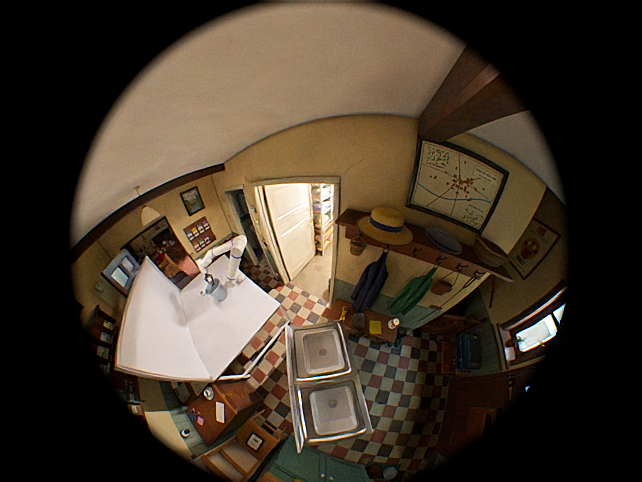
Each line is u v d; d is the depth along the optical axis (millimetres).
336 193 803
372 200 717
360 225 625
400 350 1207
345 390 622
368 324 1327
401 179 539
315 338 1110
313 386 578
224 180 1450
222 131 363
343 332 986
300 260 2625
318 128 559
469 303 931
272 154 830
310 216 2436
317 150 670
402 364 1017
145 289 411
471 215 357
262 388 850
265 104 265
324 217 2766
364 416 315
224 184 1517
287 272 2352
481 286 783
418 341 1227
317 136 600
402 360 1068
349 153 597
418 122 282
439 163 351
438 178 401
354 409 388
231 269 1146
